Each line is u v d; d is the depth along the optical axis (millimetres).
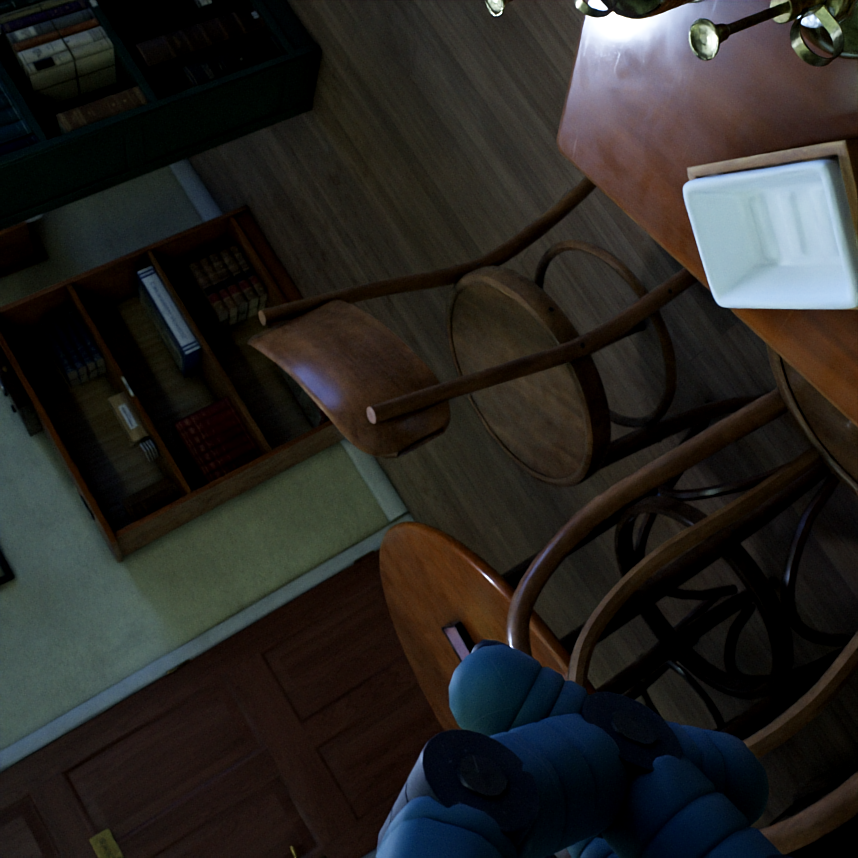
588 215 2054
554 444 1654
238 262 3887
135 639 3569
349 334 1430
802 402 1111
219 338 4001
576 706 158
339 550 3847
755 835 146
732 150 642
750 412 1128
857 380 643
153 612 3615
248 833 3444
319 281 3590
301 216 3441
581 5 552
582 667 1023
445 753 135
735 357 1873
